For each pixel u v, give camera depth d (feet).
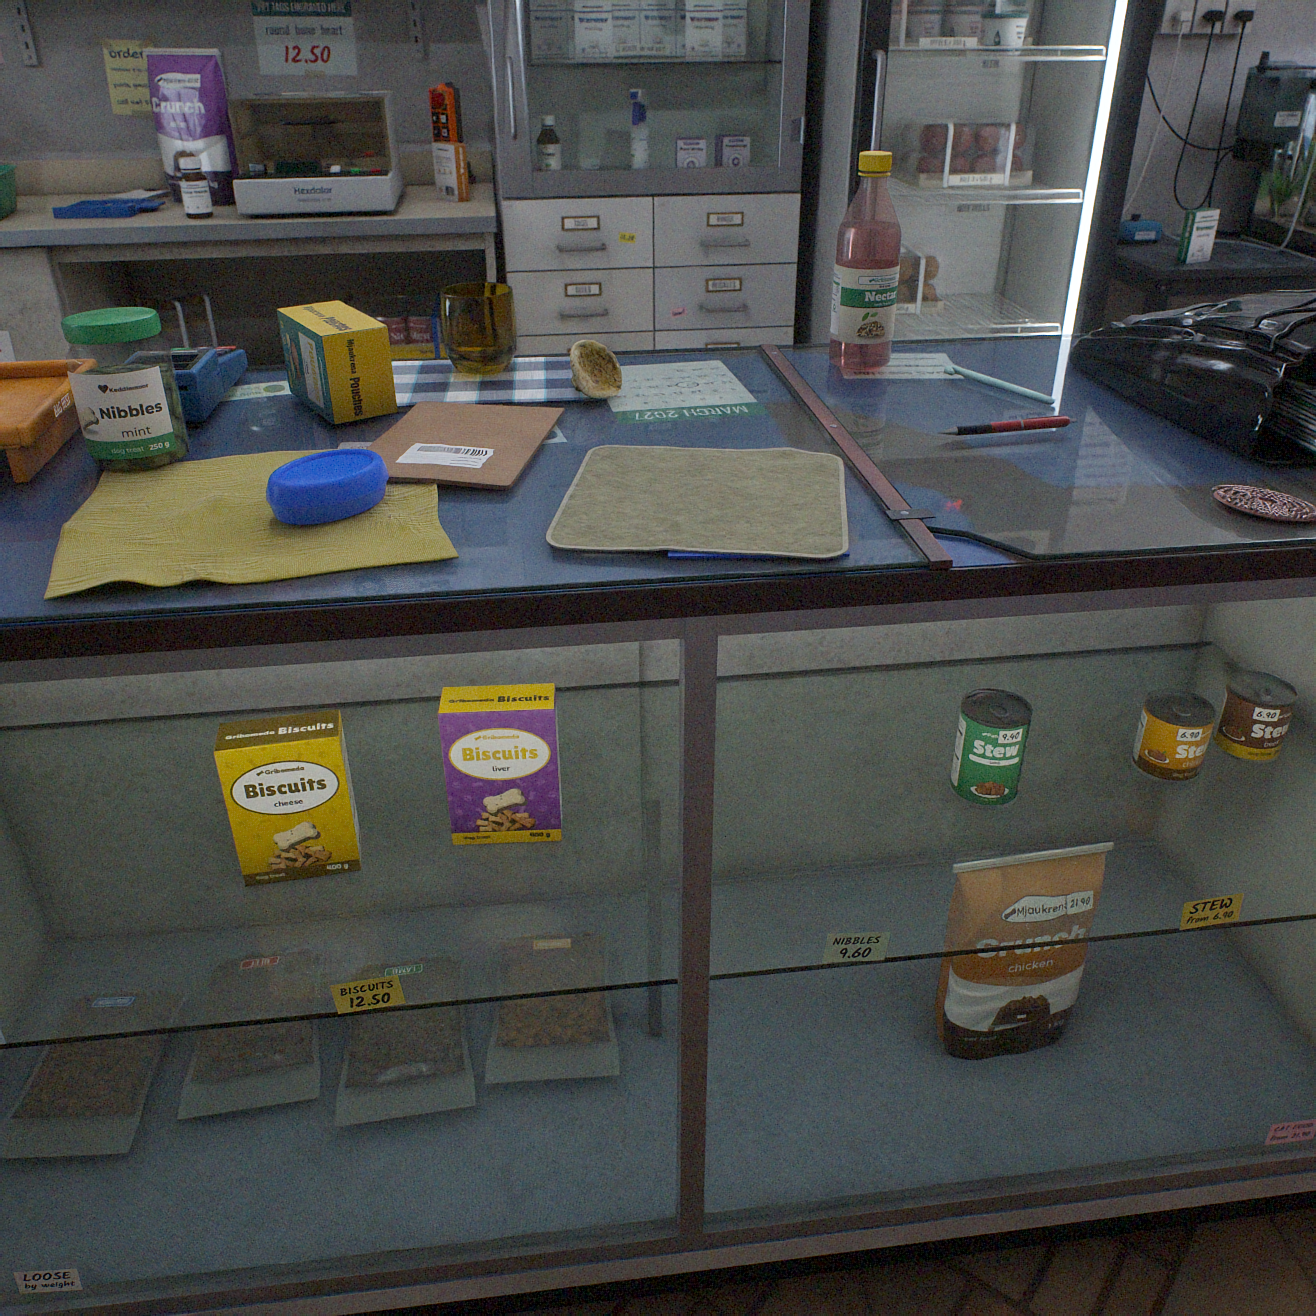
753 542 2.820
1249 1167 4.179
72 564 2.755
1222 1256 4.417
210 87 7.582
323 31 8.294
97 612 2.557
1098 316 8.158
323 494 2.887
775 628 2.812
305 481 2.926
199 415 3.645
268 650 2.667
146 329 3.168
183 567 2.740
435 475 3.197
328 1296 3.849
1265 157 9.111
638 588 2.693
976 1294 4.296
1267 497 3.038
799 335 9.139
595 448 3.433
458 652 2.733
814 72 8.201
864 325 4.059
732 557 2.775
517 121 7.682
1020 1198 4.089
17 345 7.598
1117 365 3.916
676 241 8.195
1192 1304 4.255
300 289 9.069
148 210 7.814
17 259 7.346
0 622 2.532
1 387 3.612
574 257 8.160
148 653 2.633
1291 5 9.041
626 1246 3.933
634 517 2.974
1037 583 2.818
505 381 4.037
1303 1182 4.255
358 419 3.669
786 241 8.292
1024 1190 4.086
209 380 3.725
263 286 9.023
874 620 2.837
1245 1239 4.477
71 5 8.025
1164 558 2.829
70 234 7.249
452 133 8.218
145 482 3.224
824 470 3.233
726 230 8.202
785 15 7.577
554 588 2.666
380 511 3.026
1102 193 7.752
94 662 2.626
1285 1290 4.297
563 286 8.247
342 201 7.439
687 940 3.272
